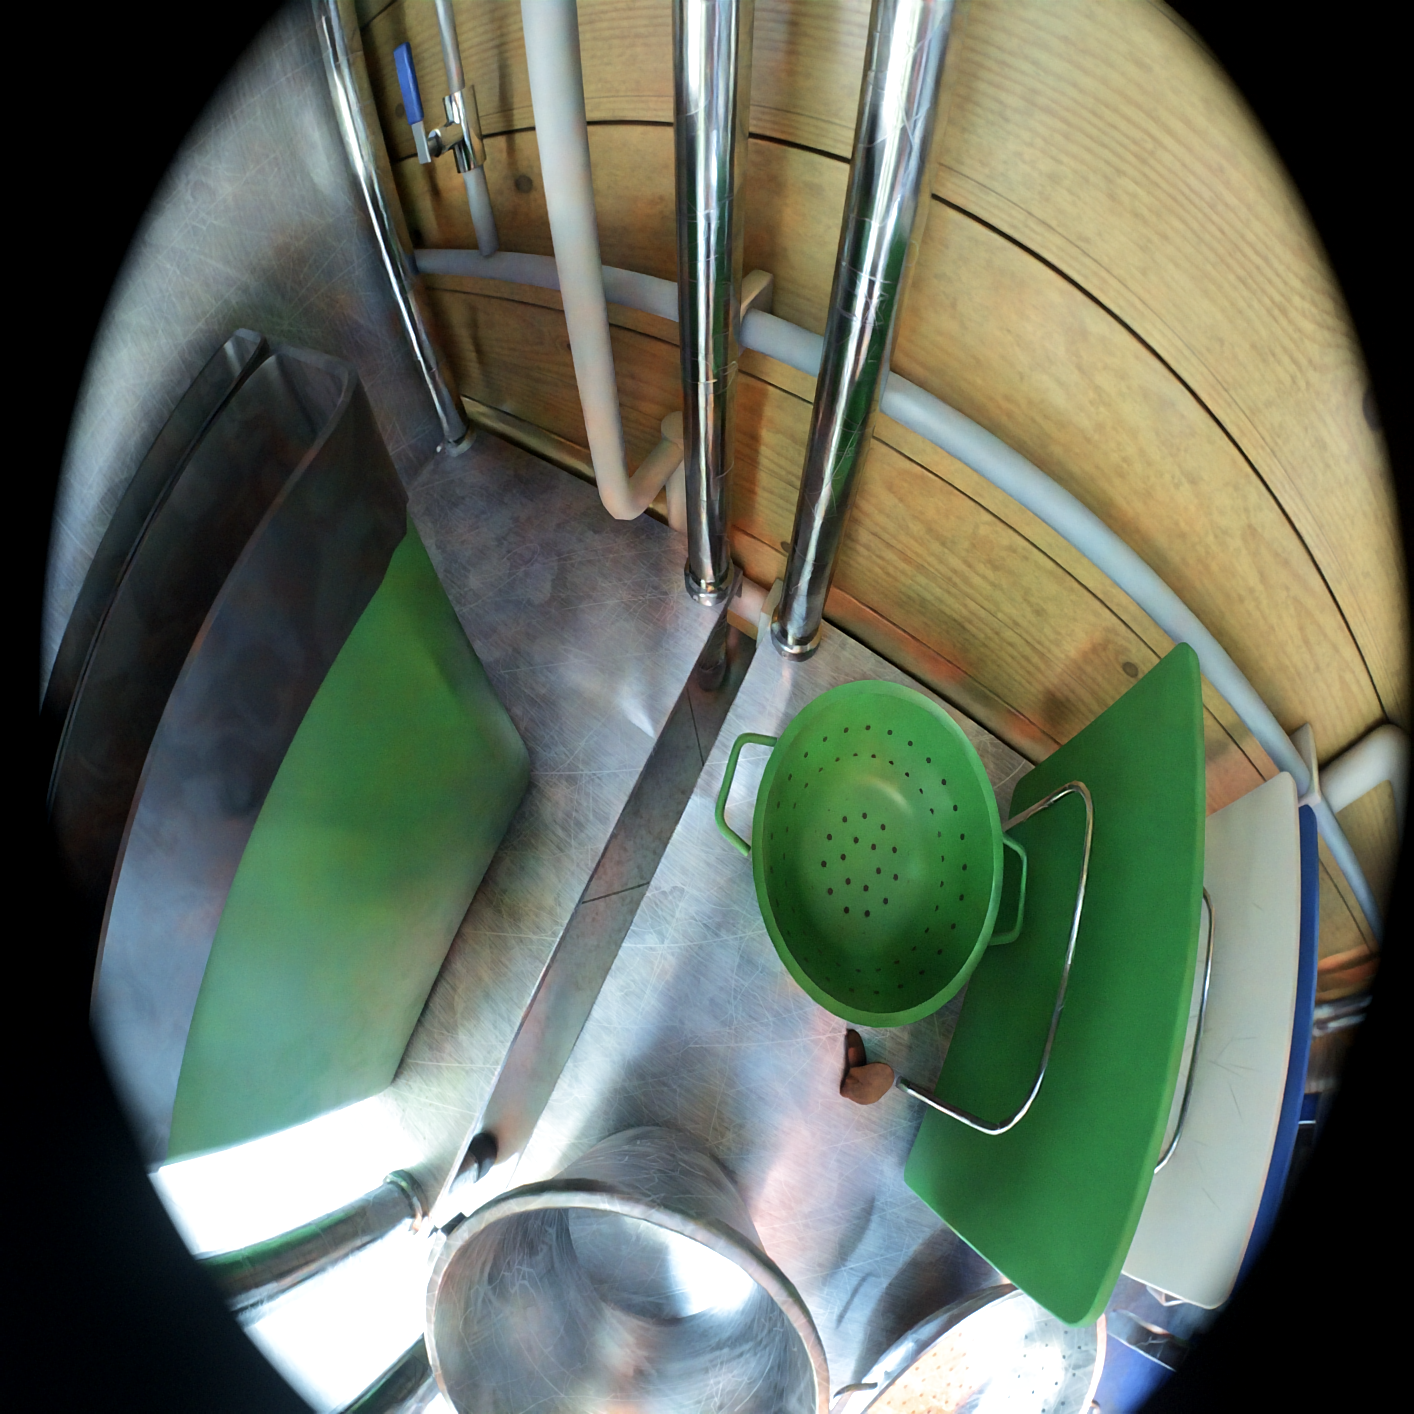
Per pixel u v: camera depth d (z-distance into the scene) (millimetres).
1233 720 227
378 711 170
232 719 93
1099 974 168
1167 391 156
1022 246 171
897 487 330
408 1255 293
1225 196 69
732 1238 127
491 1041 284
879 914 318
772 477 395
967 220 176
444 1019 285
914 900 318
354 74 150
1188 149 71
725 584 414
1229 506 158
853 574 421
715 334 232
